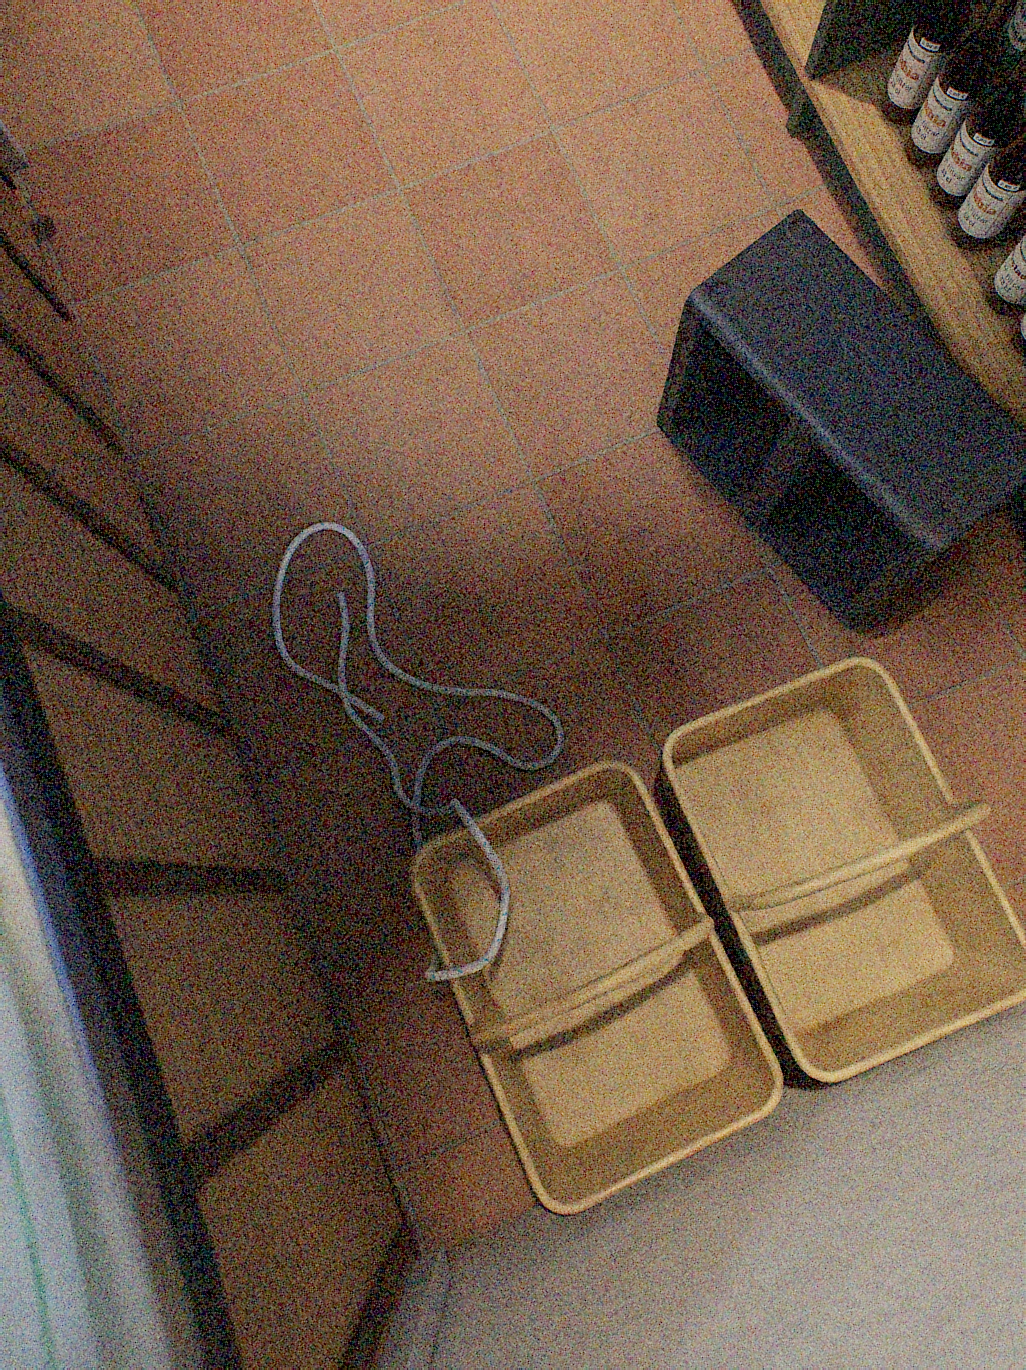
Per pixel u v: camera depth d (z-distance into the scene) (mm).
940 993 1141
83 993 517
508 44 1512
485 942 1218
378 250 1437
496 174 1465
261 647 1307
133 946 684
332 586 1326
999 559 1339
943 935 1222
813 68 1366
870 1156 883
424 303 1419
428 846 1078
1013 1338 581
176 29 1511
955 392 1062
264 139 1475
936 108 1268
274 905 1064
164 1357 474
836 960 1216
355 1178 961
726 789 1260
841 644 1312
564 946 1217
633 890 1232
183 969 752
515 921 1223
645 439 1376
